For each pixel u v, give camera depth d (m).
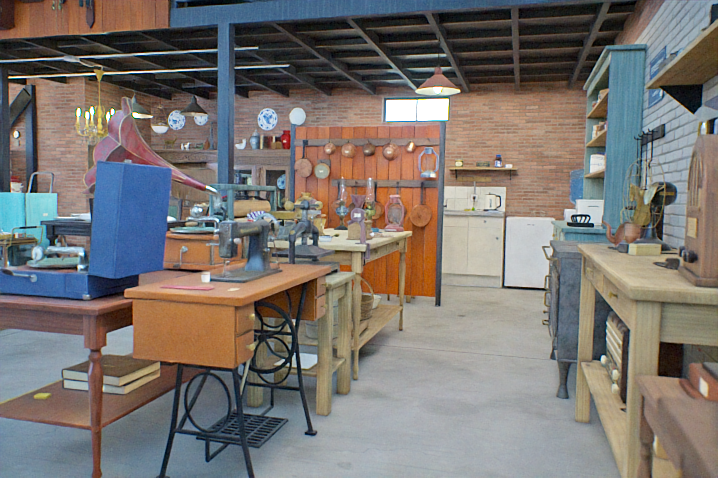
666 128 3.288
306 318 2.670
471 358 3.976
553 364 3.868
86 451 2.449
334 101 8.083
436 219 5.807
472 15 4.713
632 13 4.429
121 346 4.119
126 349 4.043
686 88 2.651
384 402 3.096
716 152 1.515
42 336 4.359
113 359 2.667
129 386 2.469
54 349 4.009
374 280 6.026
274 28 5.162
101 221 2.097
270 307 2.556
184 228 3.127
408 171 5.851
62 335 4.401
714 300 1.453
